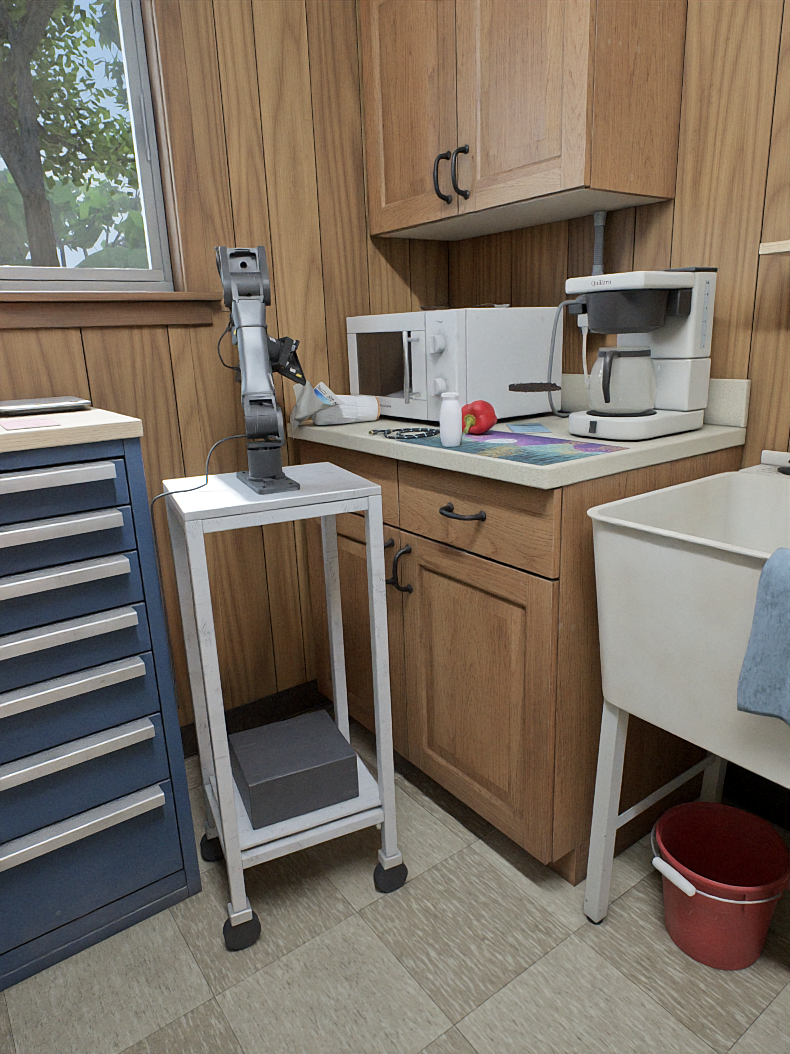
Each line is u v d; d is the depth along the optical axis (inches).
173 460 70.01
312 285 75.18
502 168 60.48
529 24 55.14
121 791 52.51
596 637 52.35
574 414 57.07
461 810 67.21
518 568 51.18
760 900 46.25
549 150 56.11
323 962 51.49
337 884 58.75
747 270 56.77
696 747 65.41
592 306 53.66
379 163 73.49
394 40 68.09
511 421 67.88
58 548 46.46
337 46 71.56
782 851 50.10
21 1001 49.33
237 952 52.62
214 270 68.68
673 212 61.01
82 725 49.76
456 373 62.00
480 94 60.92
